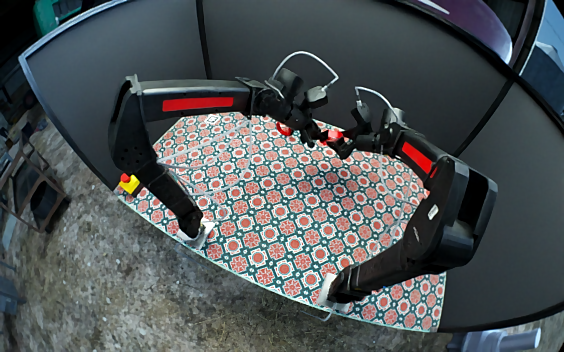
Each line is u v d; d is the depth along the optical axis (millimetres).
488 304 220
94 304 823
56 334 497
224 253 507
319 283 471
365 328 934
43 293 662
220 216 571
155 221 542
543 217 133
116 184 596
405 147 280
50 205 1030
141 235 1212
